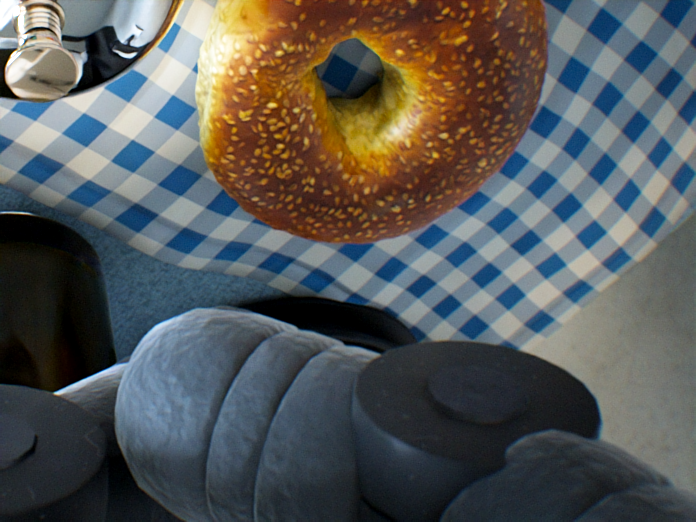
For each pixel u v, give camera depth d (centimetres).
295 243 35.8
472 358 10.0
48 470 10.6
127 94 30.7
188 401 10.2
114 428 11.6
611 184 35.9
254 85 27.9
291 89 28.2
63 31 23.0
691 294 46.9
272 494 9.5
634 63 32.0
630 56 31.8
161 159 32.5
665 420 45.9
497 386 9.4
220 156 29.5
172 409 10.2
